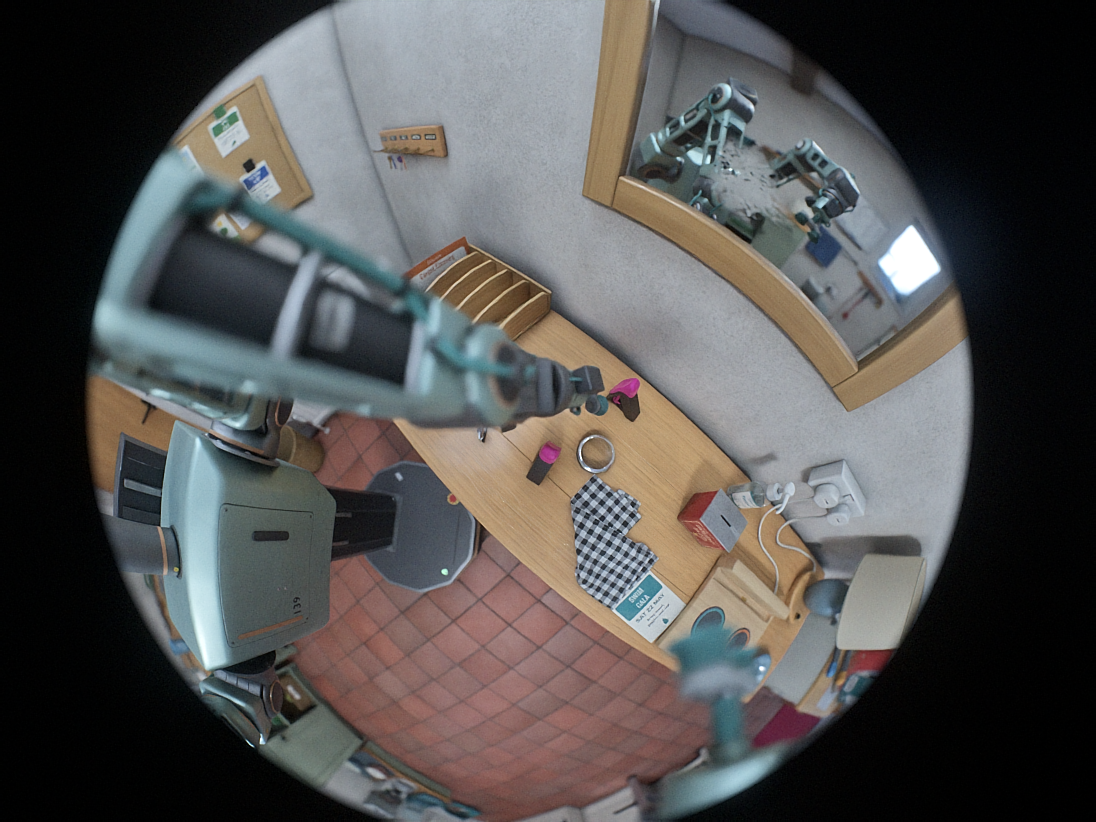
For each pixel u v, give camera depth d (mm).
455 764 466
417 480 977
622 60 103
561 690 786
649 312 427
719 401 429
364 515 692
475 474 468
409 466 997
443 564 853
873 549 166
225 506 141
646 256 346
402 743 511
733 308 290
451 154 415
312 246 71
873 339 116
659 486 456
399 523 907
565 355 563
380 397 98
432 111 318
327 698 583
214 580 94
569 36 100
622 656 860
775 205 142
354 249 82
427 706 700
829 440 244
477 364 133
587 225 378
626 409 487
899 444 109
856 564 218
